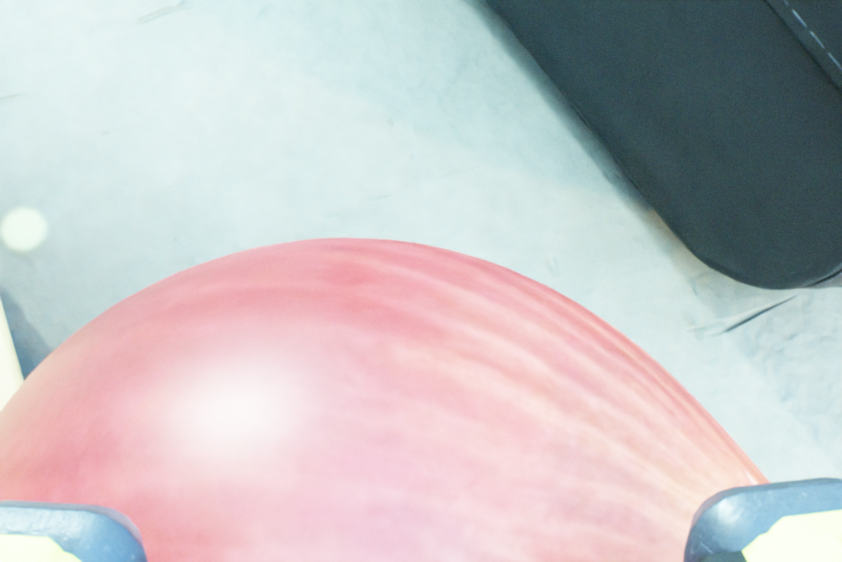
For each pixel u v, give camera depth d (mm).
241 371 114
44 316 183
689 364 208
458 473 109
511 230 209
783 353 214
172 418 113
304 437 109
